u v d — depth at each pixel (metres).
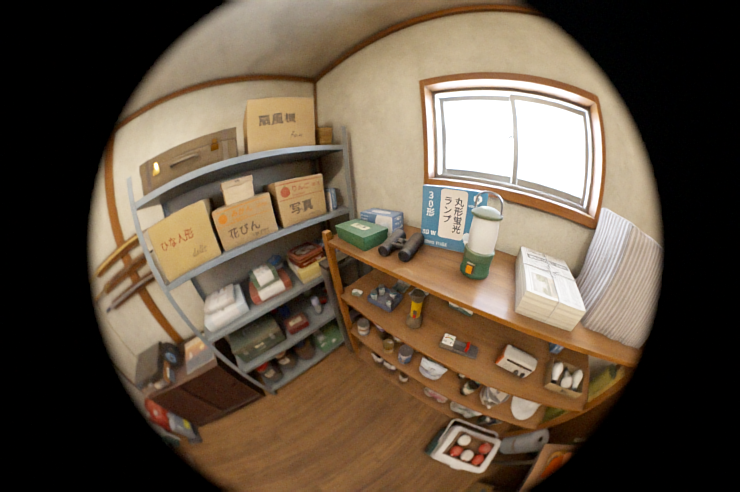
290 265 1.158
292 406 0.868
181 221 0.380
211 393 0.478
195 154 0.342
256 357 0.841
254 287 0.876
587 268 0.228
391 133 0.764
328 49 0.518
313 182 0.883
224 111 0.544
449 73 0.405
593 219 0.226
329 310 1.332
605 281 0.120
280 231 0.792
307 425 0.729
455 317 0.742
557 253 0.409
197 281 0.742
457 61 0.342
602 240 0.158
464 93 0.479
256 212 0.683
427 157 0.687
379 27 0.341
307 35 0.327
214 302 0.643
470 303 0.379
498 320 0.320
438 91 0.538
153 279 0.390
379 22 0.295
